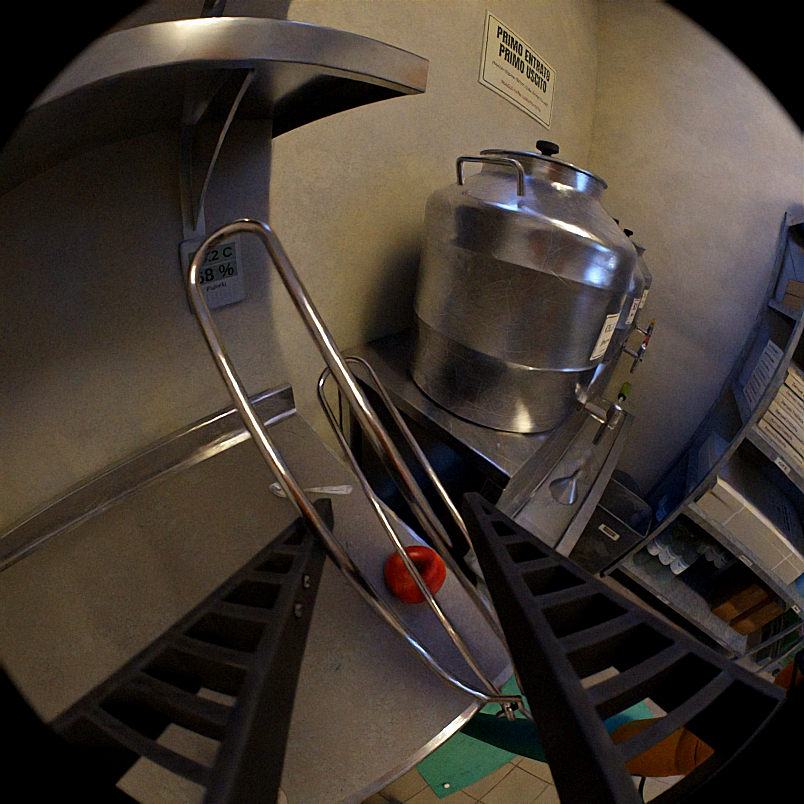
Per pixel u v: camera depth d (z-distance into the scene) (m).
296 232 0.426
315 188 0.399
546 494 0.845
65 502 0.274
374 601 0.065
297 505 0.063
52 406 0.241
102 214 0.196
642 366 1.160
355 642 0.288
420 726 0.210
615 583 1.121
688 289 0.857
